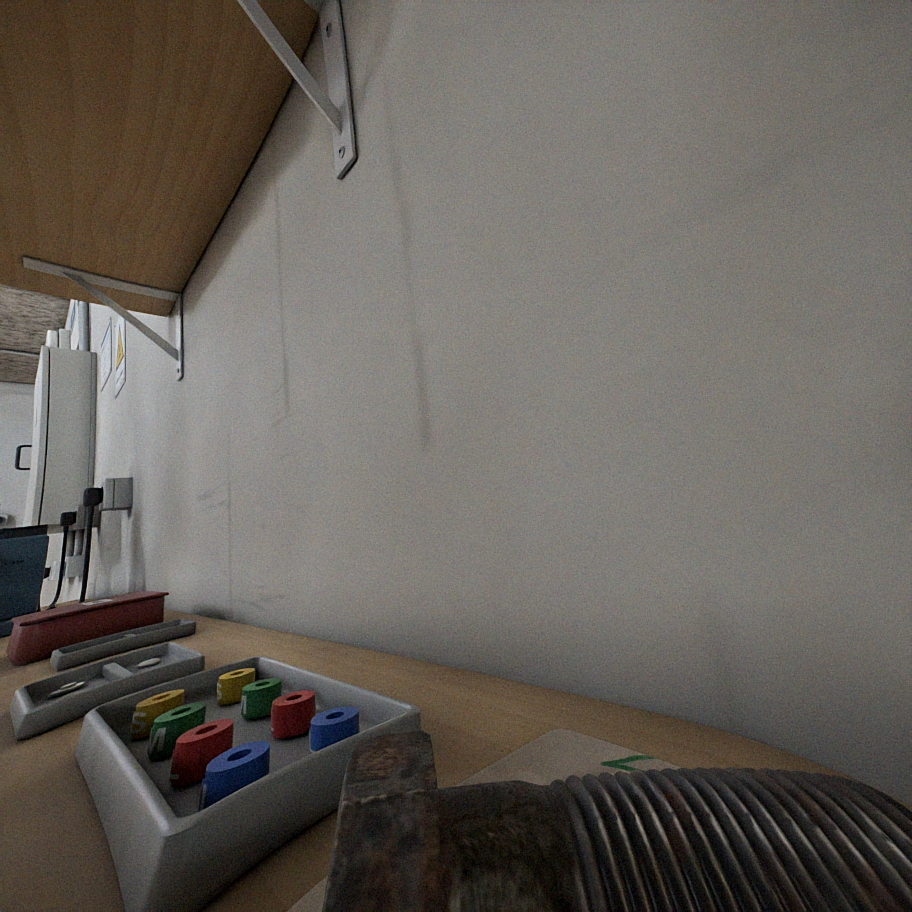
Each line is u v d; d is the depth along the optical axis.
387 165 0.367
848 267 0.157
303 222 0.481
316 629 0.424
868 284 0.154
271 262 0.543
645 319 0.206
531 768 0.151
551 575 0.237
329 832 0.136
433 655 0.303
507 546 0.260
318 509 0.432
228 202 0.655
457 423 0.295
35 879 0.163
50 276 0.798
